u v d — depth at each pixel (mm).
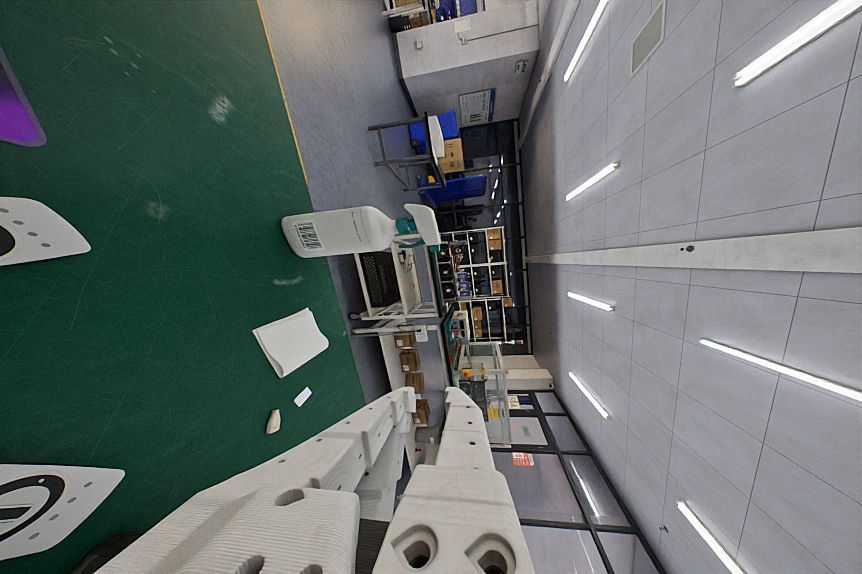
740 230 1367
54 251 156
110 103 201
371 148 2795
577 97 3048
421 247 4844
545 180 4651
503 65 4442
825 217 1034
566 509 4815
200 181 263
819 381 1082
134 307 202
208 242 264
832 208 1011
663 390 2120
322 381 419
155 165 226
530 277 6947
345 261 1962
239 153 312
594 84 2642
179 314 231
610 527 2793
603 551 2577
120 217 200
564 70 3322
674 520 2168
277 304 344
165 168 233
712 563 1813
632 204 2248
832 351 1059
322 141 1831
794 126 1098
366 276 1858
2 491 130
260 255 326
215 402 253
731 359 1500
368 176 2618
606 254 2681
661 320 2050
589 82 2736
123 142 207
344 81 2307
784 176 1152
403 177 4071
